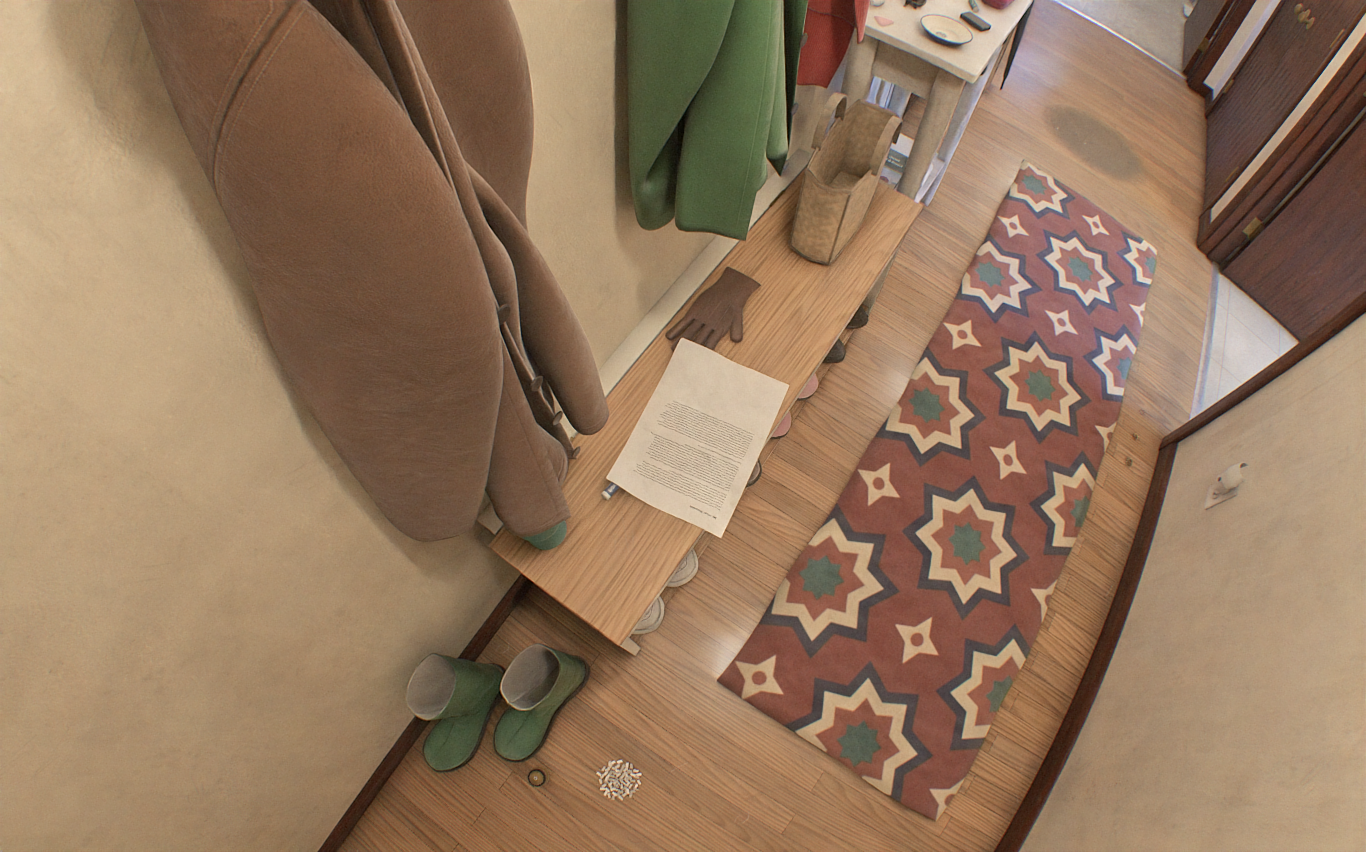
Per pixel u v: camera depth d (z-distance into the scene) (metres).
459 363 0.403
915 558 1.426
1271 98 1.526
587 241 0.812
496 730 1.237
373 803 1.183
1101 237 1.851
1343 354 0.837
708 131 0.627
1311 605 0.691
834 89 1.286
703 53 0.518
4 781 0.281
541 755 1.252
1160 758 0.872
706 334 1.105
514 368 0.512
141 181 0.266
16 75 0.152
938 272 1.758
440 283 0.338
